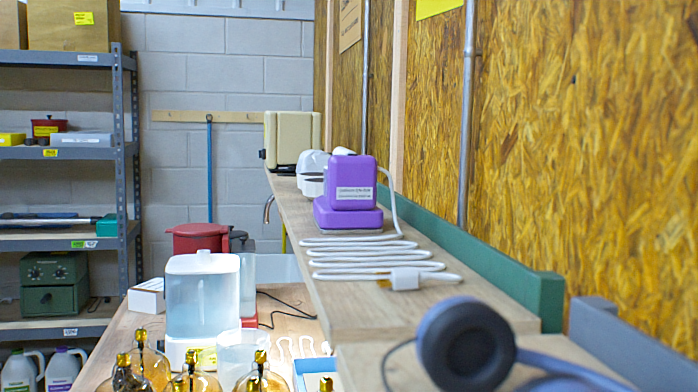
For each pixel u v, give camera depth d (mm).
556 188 765
